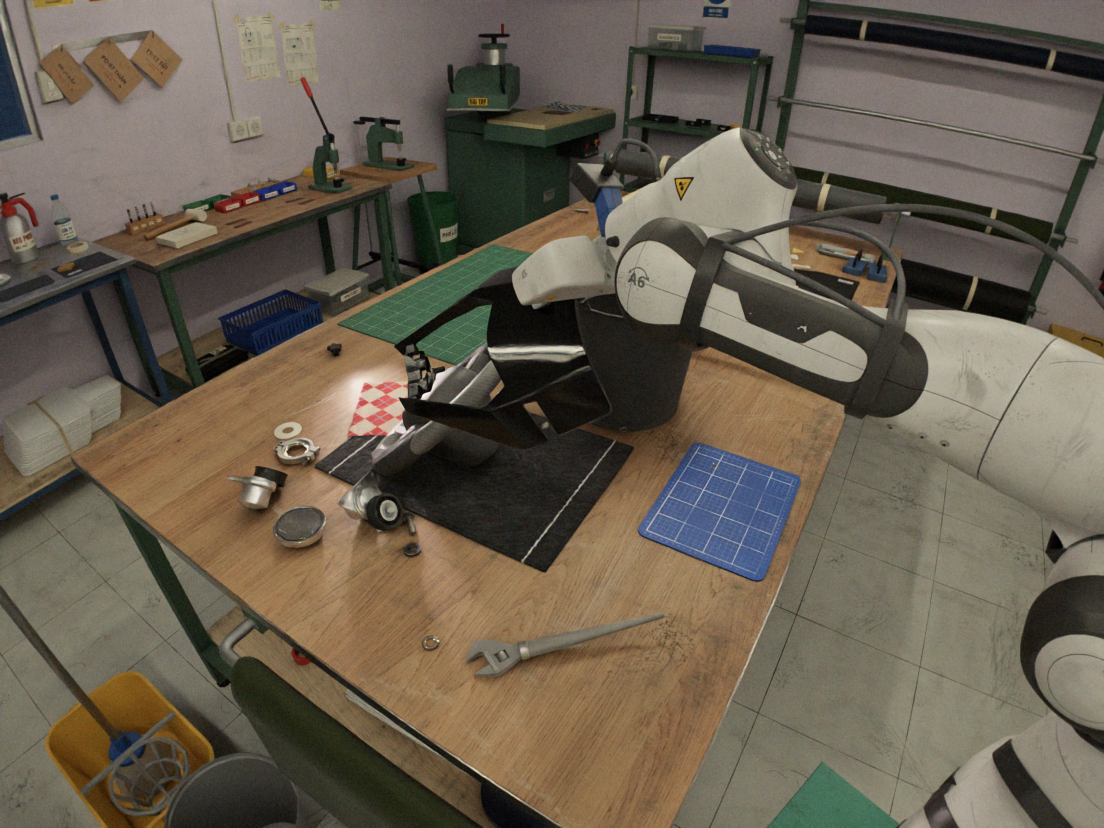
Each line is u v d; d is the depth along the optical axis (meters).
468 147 3.975
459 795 1.274
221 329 3.080
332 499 1.092
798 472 1.170
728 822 1.401
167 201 2.669
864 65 3.159
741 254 0.430
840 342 0.393
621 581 0.952
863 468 2.515
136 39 2.276
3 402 2.316
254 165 2.988
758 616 0.897
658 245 0.469
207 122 2.693
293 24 2.864
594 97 4.117
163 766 1.295
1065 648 0.310
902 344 0.370
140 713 1.483
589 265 0.637
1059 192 2.917
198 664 1.723
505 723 0.760
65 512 2.215
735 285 0.435
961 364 0.365
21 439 2.064
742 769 1.510
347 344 1.560
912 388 0.373
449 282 1.879
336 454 1.190
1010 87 2.816
